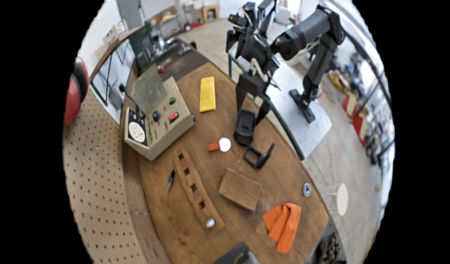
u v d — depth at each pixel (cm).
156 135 34.2
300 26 17.7
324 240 20.6
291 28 19.9
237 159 37.2
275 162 36.1
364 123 110.7
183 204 31.8
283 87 50.8
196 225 29.2
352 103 141.2
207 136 41.1
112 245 6.1
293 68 210.3
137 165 35.5
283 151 37.5
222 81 53.0
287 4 417.3
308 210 28.1
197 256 24.8
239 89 34.8
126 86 44.2
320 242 21.5
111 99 26.5
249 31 35.7
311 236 23.7
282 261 22.2
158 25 260.9
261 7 31.7
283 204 29.0
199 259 24.4
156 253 19.7
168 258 22.9
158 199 32.0
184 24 336.0
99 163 11.9
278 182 33.4
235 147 38.9
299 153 38.8
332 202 94.1
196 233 28.1
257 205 31.1
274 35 311.7
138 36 45.1
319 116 43.4
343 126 143.4
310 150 36.7
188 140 40.8
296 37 19.1
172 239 26.7
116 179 17.7
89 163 7.8
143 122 35.3
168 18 283.5
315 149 129.3
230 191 29.7
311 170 118.2
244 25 34.7
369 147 89.0
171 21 305.6
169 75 60.6
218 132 41.5
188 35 336.7
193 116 44.1
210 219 25.9
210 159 37.6
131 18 40.1
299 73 203.3
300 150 37.6
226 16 441.4
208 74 56.2
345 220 73.2
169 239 26.5
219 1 347.7
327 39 16.1
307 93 36.2
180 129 38.3
